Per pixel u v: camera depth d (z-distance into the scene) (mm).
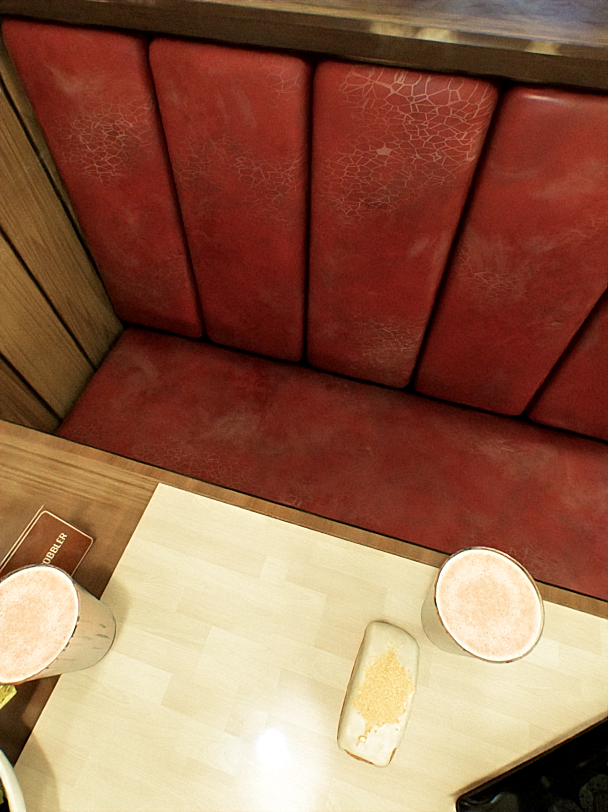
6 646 347
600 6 525
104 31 600
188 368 1010
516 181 576
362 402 959
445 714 423
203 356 1029
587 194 563
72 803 390
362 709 355
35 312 851
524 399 865
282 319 892
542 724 418
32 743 413
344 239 715
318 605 474
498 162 568
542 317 715
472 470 873
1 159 710
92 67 626
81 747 411
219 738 414
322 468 880
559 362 795
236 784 397
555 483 861
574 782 384
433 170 596
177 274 885
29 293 826
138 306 994
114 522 526
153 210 783
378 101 554
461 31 489
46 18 601
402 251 701
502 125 540
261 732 417
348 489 855
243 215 737
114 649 453
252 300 877
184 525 520
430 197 624
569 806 364
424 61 513
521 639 347
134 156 713
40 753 409
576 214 584
